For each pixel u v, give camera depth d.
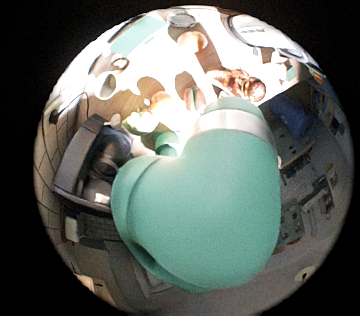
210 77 0.211
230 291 0.739
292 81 0.194
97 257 0.244
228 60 0.190
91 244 0.332
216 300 0.547
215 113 0.057
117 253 0.776
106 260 0.287
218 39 0.117
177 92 0.281
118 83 0.139
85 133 0.175
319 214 0.658
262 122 0.050
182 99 0.308
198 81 0.258
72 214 0.190
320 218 0.593
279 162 0.064
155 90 0.256
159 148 0.385
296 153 1.098
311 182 1.047
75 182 0.122
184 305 0.461
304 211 0.840
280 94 0.919
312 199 0.749
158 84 0.241
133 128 0.262
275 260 0.950
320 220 0.572
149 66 0.178
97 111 0.223
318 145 0.985
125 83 0.185
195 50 0.134
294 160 1.119
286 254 0.851
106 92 0.159
